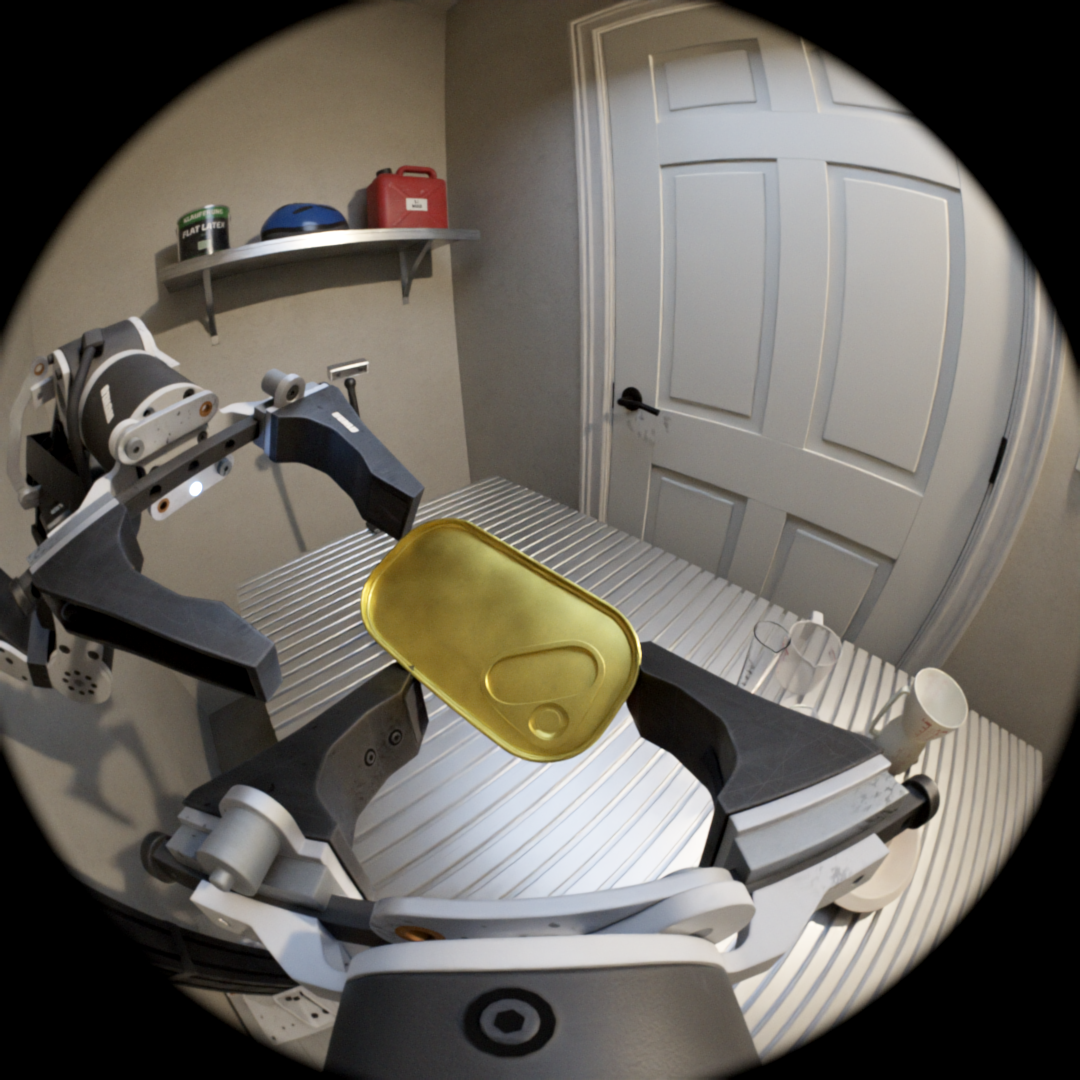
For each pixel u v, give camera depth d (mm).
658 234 697
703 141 496
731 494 873
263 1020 176
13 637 103
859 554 671
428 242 967
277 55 367
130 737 541
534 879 334
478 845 361
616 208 728
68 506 107
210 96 341
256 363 941
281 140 611
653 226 694
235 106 428
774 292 597
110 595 65
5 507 284
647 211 682
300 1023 198
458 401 1518
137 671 742
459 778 435
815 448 675
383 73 635
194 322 747
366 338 1158
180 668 83
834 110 271
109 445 82
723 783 77
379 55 571
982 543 422
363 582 777
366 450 151
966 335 334
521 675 122
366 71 597
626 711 512
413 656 129
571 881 330
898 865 218
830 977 151
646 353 874
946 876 178
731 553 933
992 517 393
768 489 785
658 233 696
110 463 92
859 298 471
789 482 740
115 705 542
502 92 696
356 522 1412
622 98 530
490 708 117
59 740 279
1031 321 201
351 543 910
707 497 920
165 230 539
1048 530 290
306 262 900
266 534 1171
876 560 643
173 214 528
